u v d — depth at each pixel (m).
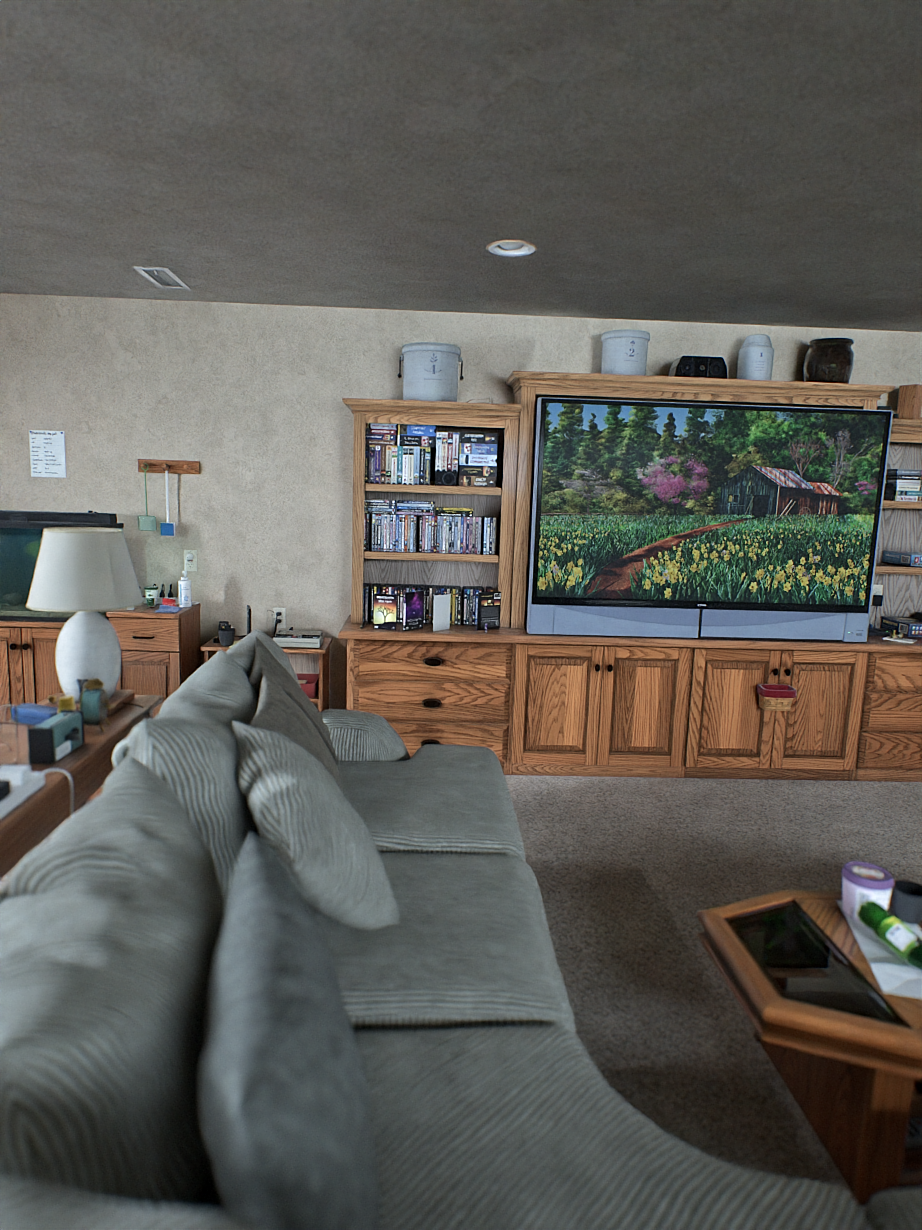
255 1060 0.818
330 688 4.377
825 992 1.740
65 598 2.231
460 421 3.897
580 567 3.832
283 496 4.205
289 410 4.137
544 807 3.595
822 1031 1.543
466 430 4.171
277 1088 0.807
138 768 1.605
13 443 4.110
